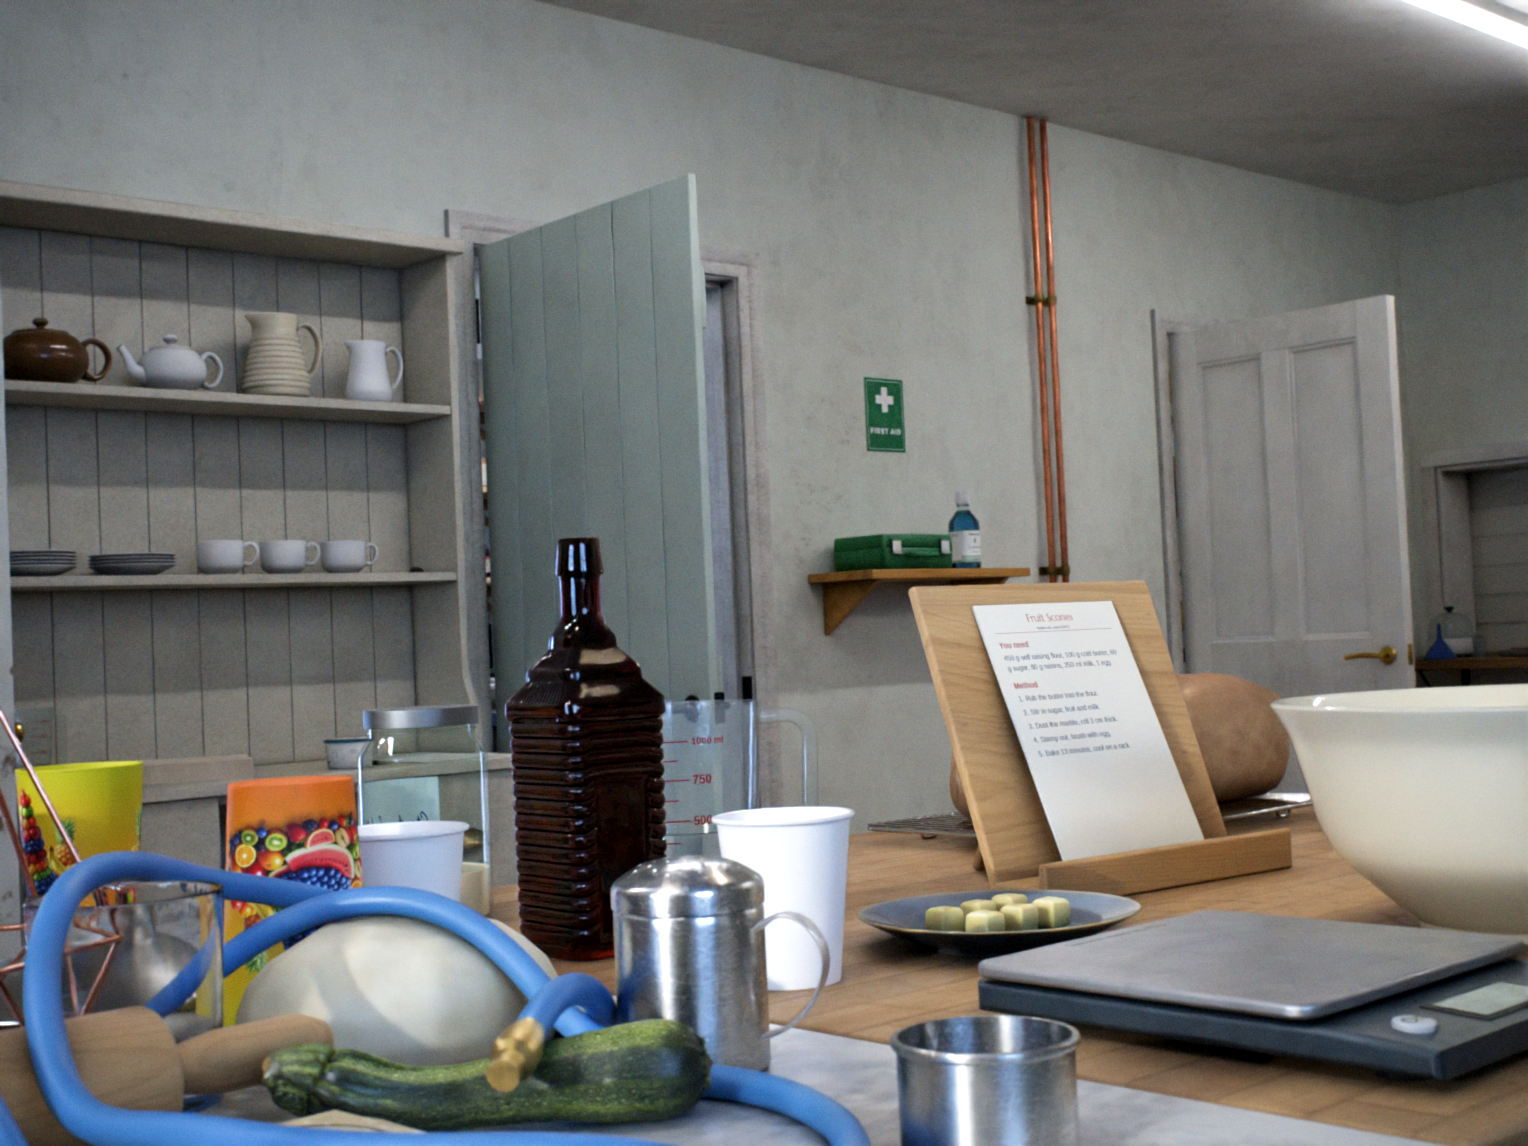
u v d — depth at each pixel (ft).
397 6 13.641
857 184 16.782
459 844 3.464
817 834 3.326
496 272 13.759
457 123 13.936
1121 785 4.560
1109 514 18.989
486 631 13.814
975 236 17.830
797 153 16.298
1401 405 23.046
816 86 16.501
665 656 12.250
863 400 16.681
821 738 16.103
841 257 16.593
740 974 2.676
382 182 13.475
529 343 13.436
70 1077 2.168
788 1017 3.093
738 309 15.707
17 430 11.508
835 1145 2.190
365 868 3.374
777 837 3.311
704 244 15.515
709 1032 2.648
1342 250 22.314
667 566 12.222
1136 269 19.528
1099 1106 2.433
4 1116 2.070
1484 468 22.733
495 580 13.819
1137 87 17.571
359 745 11.610
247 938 2.927
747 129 15.914
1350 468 18.197
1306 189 21.849
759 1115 2.465
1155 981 2.742
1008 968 2.912
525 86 14.375
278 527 12.654
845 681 16.335
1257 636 19.028
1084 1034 2.864
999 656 4.545
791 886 3.316
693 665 12.025
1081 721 4.591
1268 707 5.732
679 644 12.134
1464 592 23.061
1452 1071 2.418
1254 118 18.852
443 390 13.000
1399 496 17.800
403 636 13.259
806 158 16.369
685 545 12.074
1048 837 4.427
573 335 13.012
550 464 13.261
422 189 13.699
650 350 12.336
